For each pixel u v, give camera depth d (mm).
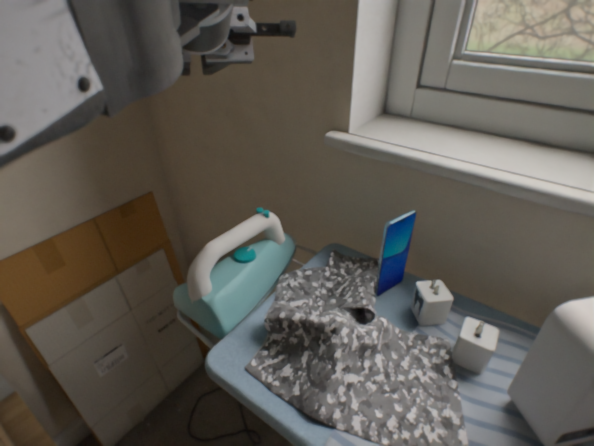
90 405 1171
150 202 1188
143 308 1248
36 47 105
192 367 1497
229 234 597
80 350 1104
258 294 647
